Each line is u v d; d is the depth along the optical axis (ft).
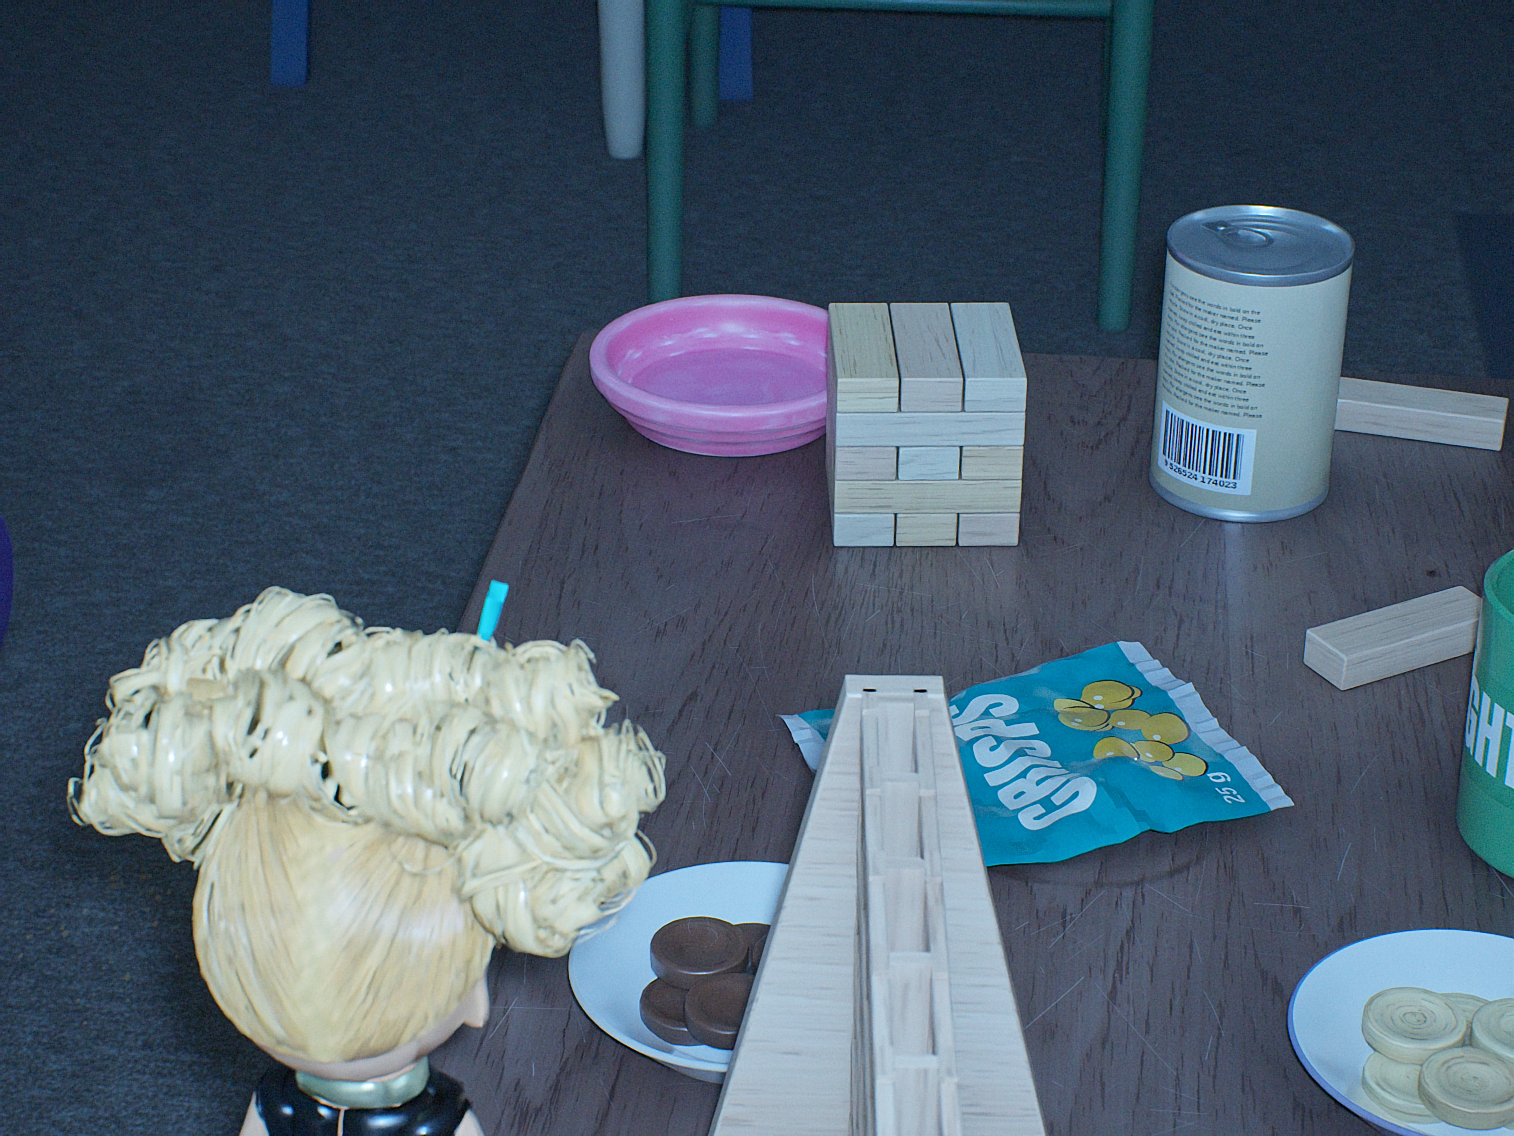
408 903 2.118
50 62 10.029
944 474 4.000
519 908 2.086
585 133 9.489
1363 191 9.111
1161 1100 3.032
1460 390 4.494
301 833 2.132
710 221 8.863
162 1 10.593
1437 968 3.135
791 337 4.515
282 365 7.968
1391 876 3.381
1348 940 3.274
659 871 3.378
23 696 6.490
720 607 3.903
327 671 2.119
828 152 9.361
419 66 10.023
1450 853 3.422
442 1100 2.274
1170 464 4.144
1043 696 3.666
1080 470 4.254
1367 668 3.734
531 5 10.587
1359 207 8.998
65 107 9.656
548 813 2.055
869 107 9.714
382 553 7.065
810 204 8.985
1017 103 9.758
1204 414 4.067
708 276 8.507
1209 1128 2.995
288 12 9.726
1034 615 3.892
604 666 3.770
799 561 4.013
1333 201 9.038
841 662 3.784
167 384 7.860
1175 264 4.031
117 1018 5.506
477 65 10.036
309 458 7.493
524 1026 3.130
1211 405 4.055
